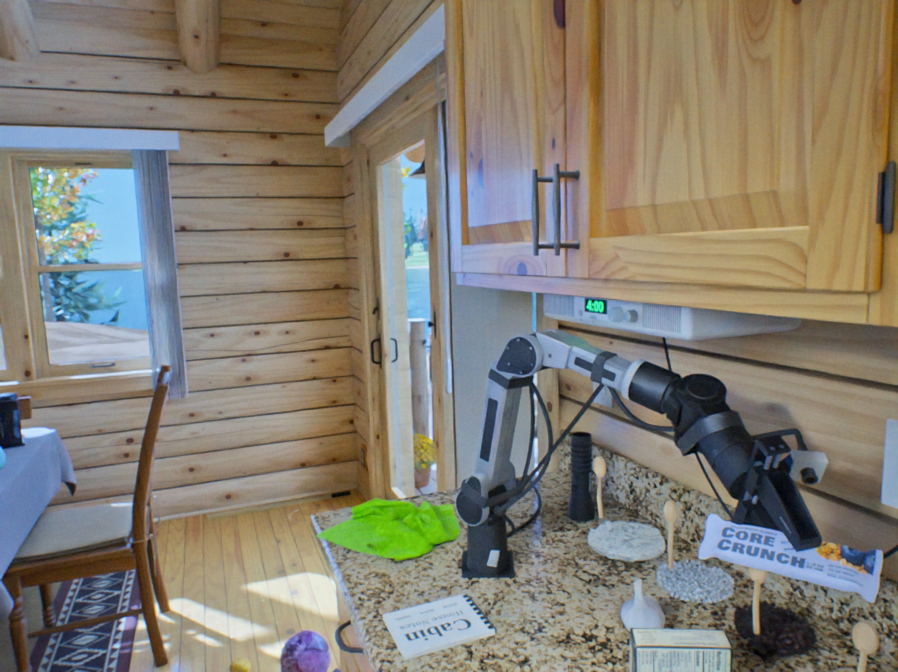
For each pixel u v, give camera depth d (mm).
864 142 485
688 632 722
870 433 829
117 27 3169
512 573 1042
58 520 2289
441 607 942
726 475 693
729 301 652
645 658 705
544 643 860
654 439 1263
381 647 863
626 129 754
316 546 3149
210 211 3427
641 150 732
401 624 902
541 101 943
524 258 1014
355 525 1252
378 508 1263
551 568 1063
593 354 867
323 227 3683
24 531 2097
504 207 1069
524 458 1595
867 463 834
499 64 1044
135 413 3396
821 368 906
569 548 1132
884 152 484
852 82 490
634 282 793
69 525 2243
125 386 3344
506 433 1008
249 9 3244
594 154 830
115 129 3075
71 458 3303
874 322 510
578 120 842
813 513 927
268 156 3509
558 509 1304
